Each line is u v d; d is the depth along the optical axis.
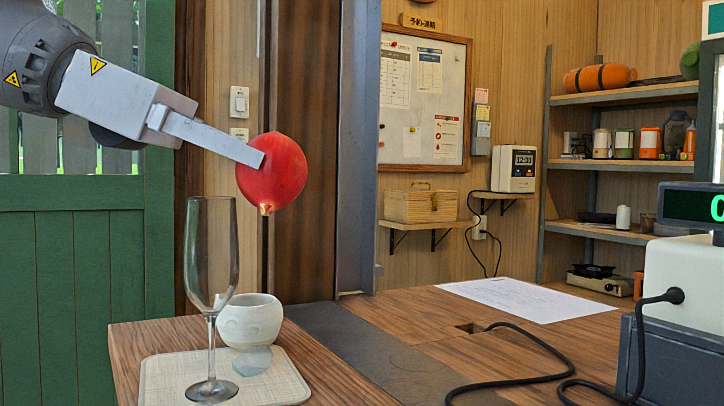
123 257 1.773
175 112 0.464
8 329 1.626
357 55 1.005
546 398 0.575
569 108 2.938
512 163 2.509
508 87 2.695
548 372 0.649
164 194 1.811
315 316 0.861
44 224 1.655
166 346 0.703
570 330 0.818
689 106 2.554
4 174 1.585
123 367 0.626
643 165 2.315
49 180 1.644
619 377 0.568
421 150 2.431
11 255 1.617
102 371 1.766
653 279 0.553
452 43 2.475
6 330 1.624
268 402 0.544
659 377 0.527
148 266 1.804
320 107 0.928
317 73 0.920
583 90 2.645
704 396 0.487
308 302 0.944
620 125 2.897
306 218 0.930
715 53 1.840
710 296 0.501
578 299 1.010
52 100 0.491
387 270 2.408
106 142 0.483
